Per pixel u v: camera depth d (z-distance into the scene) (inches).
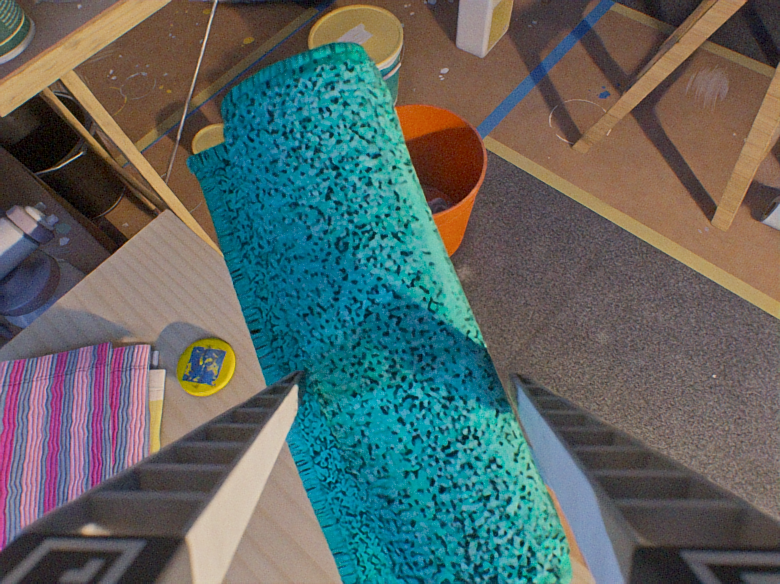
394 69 54.69
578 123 58.26
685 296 48.03
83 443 15.55
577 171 55.29
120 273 19.10
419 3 69.74
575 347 46.64
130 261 19.31
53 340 18.06
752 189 52.63
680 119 57.40
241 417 5.47
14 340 18.18
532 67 62.74
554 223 52.65
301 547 14.52
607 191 53.86
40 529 3.37
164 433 16.28
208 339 17.39
